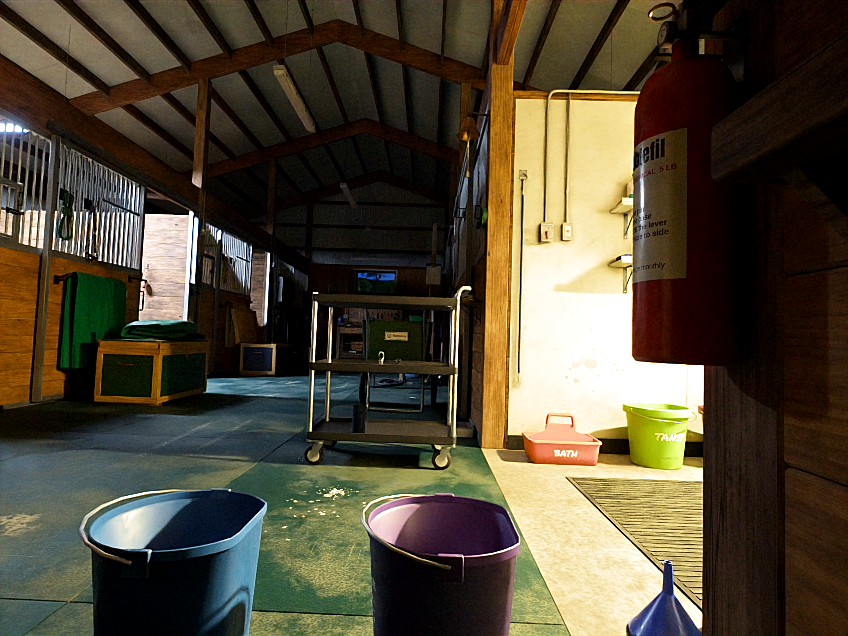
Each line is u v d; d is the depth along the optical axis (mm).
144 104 7509
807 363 442
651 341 522
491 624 815
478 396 3328
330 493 2023
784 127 308
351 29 6870
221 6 6068
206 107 6823
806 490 439
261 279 9810
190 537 1047
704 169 503
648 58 5393
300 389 5727
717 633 561
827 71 275
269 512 1787
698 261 499
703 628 589
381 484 2171
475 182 4261
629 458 2824
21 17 5384
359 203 13105
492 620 816
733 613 533
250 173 10784
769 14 507
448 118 8676
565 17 5293
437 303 2454
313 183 12679
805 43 458
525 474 2412
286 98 8478
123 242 5005
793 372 458
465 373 3887
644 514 1877
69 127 4314
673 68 527
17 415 3496
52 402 4136
